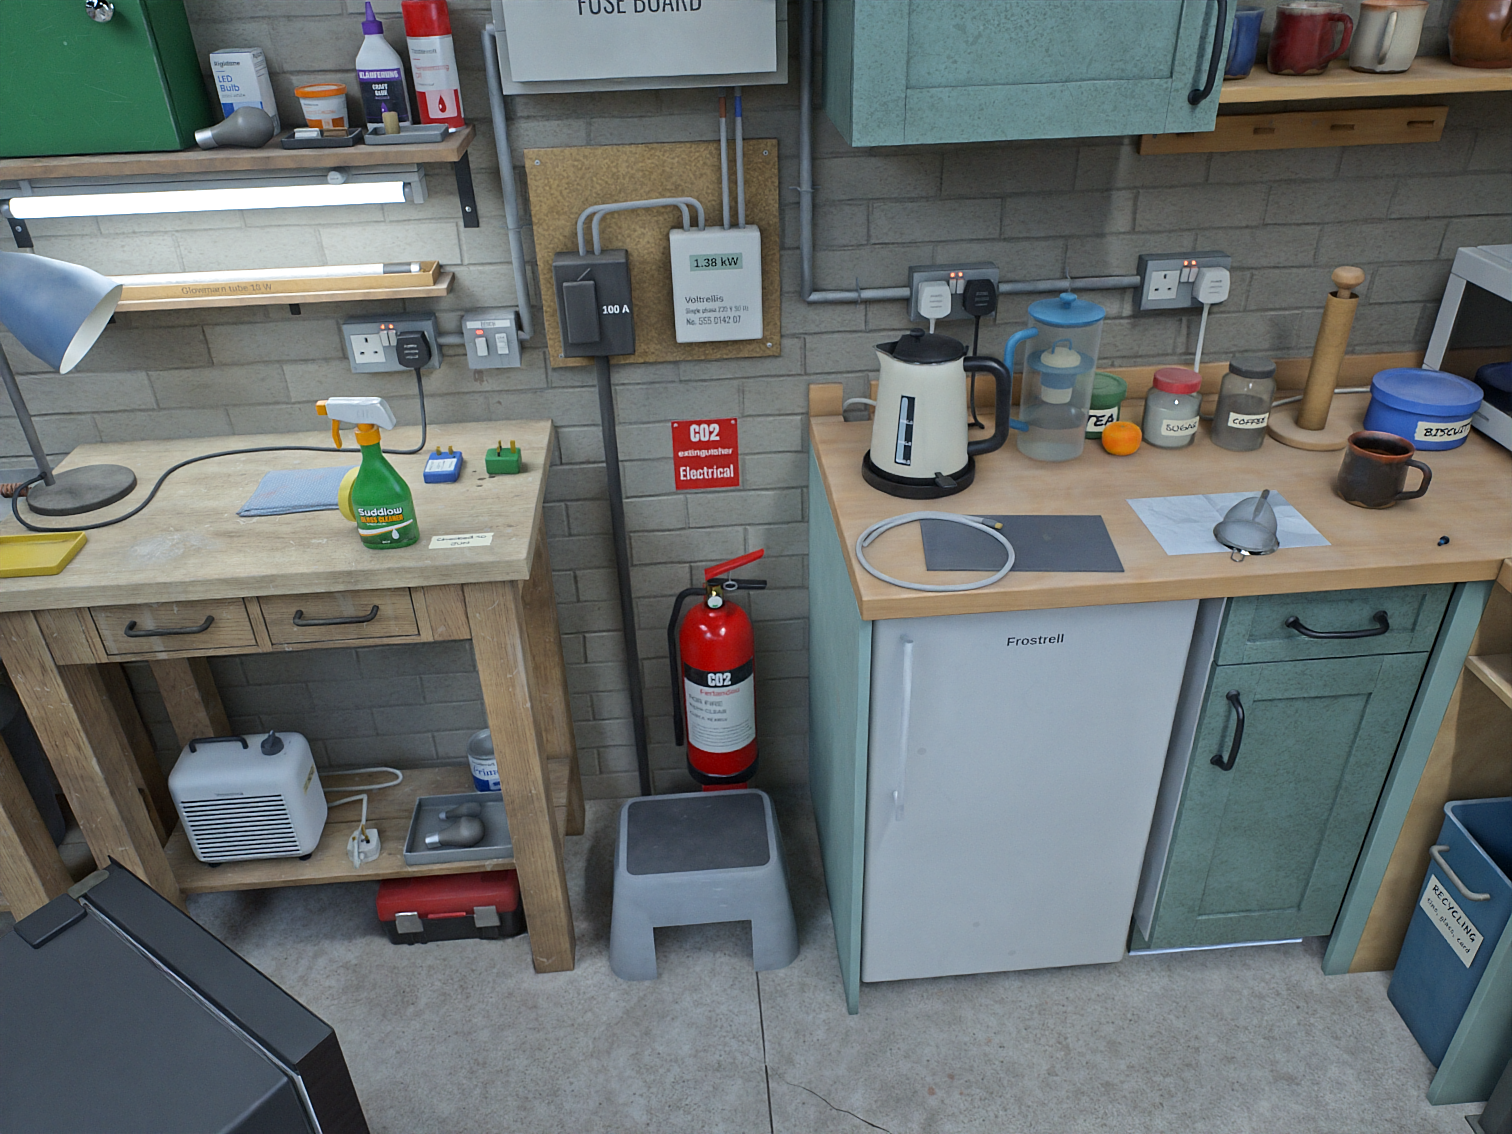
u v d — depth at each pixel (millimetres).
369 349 1871
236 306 1861
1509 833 1835
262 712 2293
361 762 2380
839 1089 1878
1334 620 1649
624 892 2003
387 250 1833
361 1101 1882
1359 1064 1893
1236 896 1949
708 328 1870
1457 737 1758
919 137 1504
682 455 2062
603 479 2078
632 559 2172
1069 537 1630
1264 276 1971
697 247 1799
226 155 1570
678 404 2012
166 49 1563
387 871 2026
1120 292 1966
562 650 2221
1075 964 2021
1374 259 1971
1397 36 1621
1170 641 1654
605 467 2065
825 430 1975
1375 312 2023
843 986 2051
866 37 1435
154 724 2288
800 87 1735
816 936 2149
